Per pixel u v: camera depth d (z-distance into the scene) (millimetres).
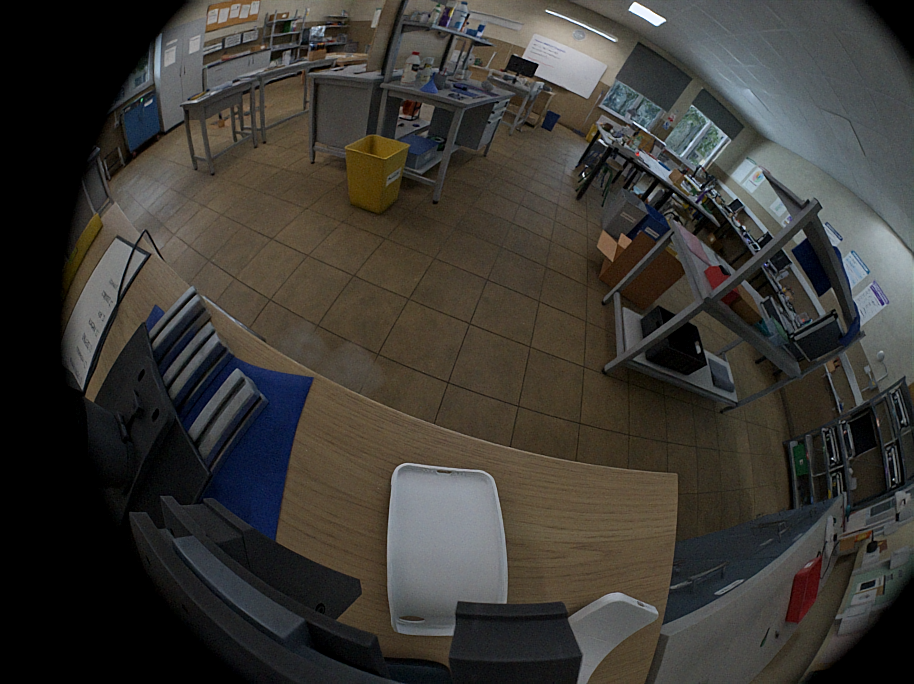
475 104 1218
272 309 858
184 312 102
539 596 141
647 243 1603
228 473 91
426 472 174
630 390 1463
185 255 635
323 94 1029
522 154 2888
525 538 173
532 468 213
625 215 2254
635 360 1351
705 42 1817
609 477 234
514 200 2121
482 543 136
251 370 146
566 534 185
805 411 2088
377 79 997
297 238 1094
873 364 1248
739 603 150
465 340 1224
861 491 776
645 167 2127
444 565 116
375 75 1034
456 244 1552
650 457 1249
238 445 109
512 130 3150
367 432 175
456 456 195
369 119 1212
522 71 3268
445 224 1618
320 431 156
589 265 2002
